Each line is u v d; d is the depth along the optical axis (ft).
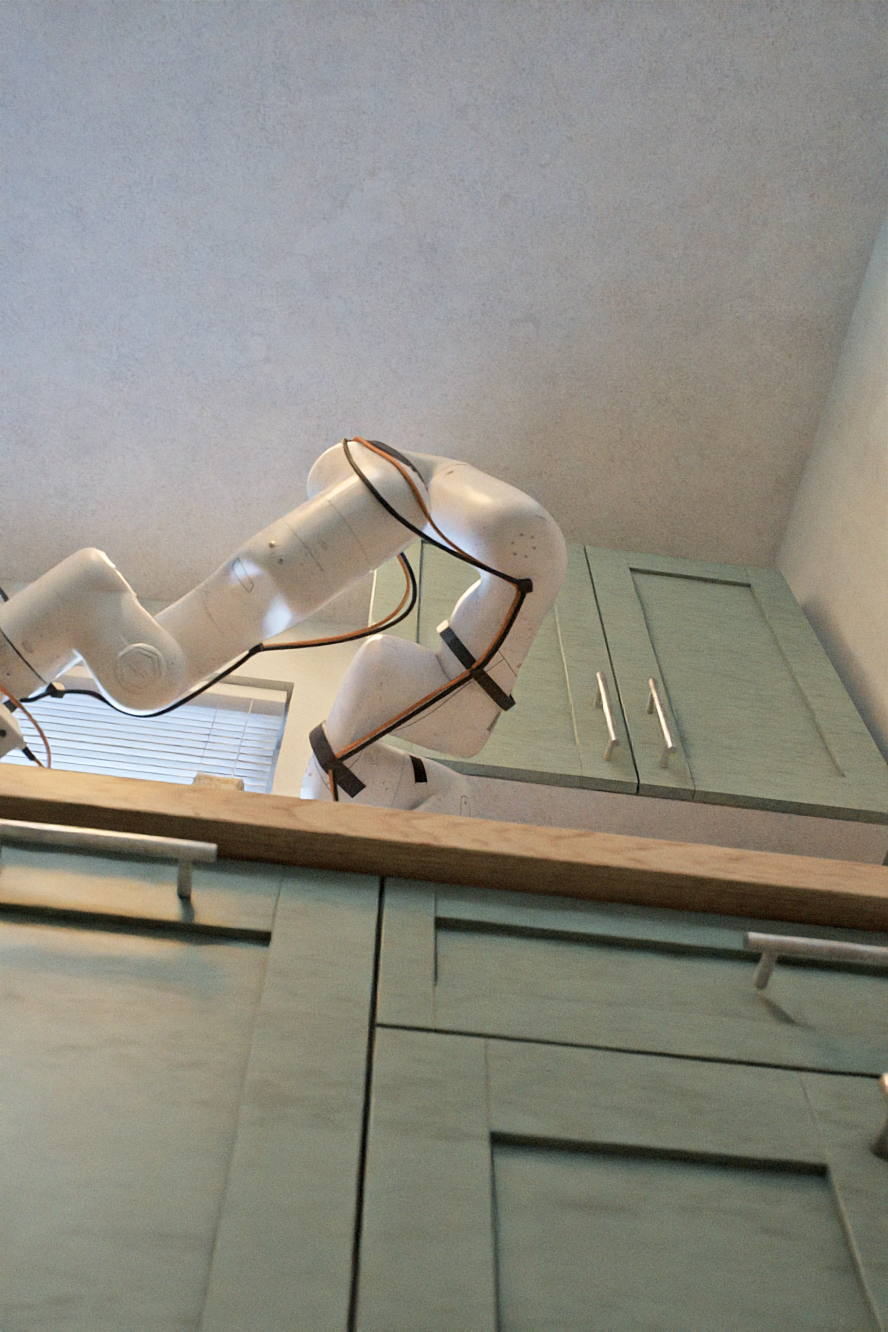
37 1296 1.918
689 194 6.696
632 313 7.019
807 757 5.378
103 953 2.562
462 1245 2.074
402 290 6.947
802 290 6.959
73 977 2.493
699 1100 2.427
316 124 6.509
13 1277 1.939
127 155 6.583
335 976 2.569
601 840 2.955
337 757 3.820
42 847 2.781
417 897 2.824
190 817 2.802
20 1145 2.142
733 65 6.380
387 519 3.466
